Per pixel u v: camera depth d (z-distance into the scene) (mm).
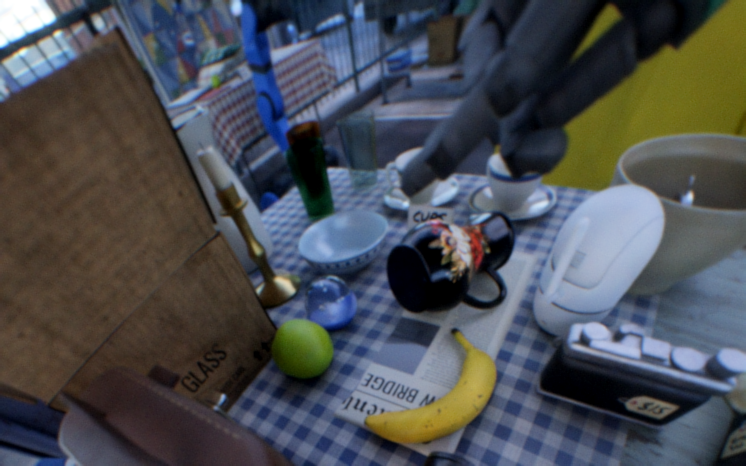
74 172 128
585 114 594
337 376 315
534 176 316
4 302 132
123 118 131
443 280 256
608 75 88
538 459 239
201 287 231
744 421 198
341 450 280
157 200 167
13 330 141
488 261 290
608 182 592
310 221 472
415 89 2784
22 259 130
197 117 269
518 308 305
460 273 254
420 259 243
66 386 181
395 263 274
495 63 84
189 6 1412
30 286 138
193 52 1543
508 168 125
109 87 120
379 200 456
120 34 121
